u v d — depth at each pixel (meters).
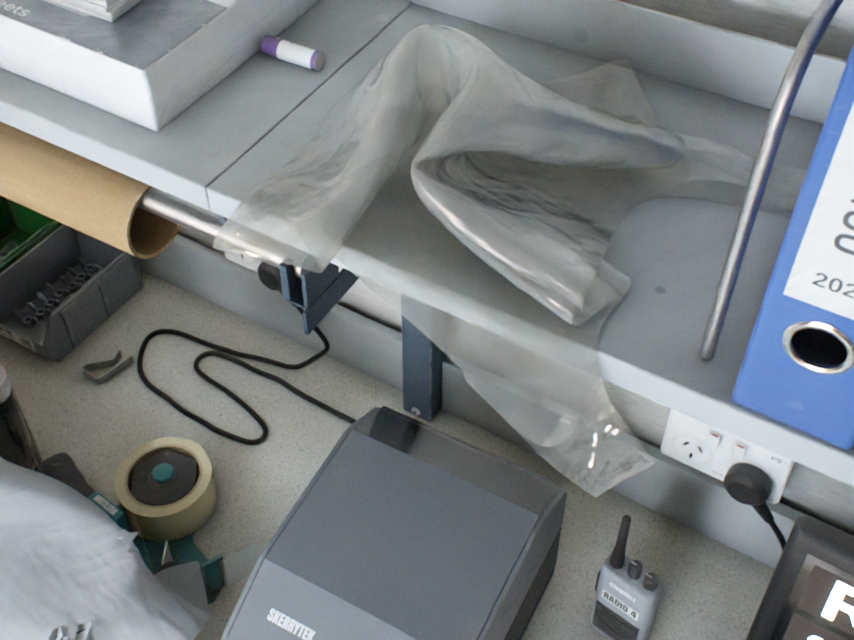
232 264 1.348
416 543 0.963
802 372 0.554
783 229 0.690
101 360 1.358
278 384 1.326
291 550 0.965
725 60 0.770
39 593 0.957
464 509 0.982
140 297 1.434
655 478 1.159
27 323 1.388
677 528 1.181
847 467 0.574
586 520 1.188
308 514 0.987
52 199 1.067
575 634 1.098
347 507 0.989
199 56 0.777
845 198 0.478
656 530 1.180
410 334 1.188
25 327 1.392
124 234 1.035
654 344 0.623
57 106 0.790
